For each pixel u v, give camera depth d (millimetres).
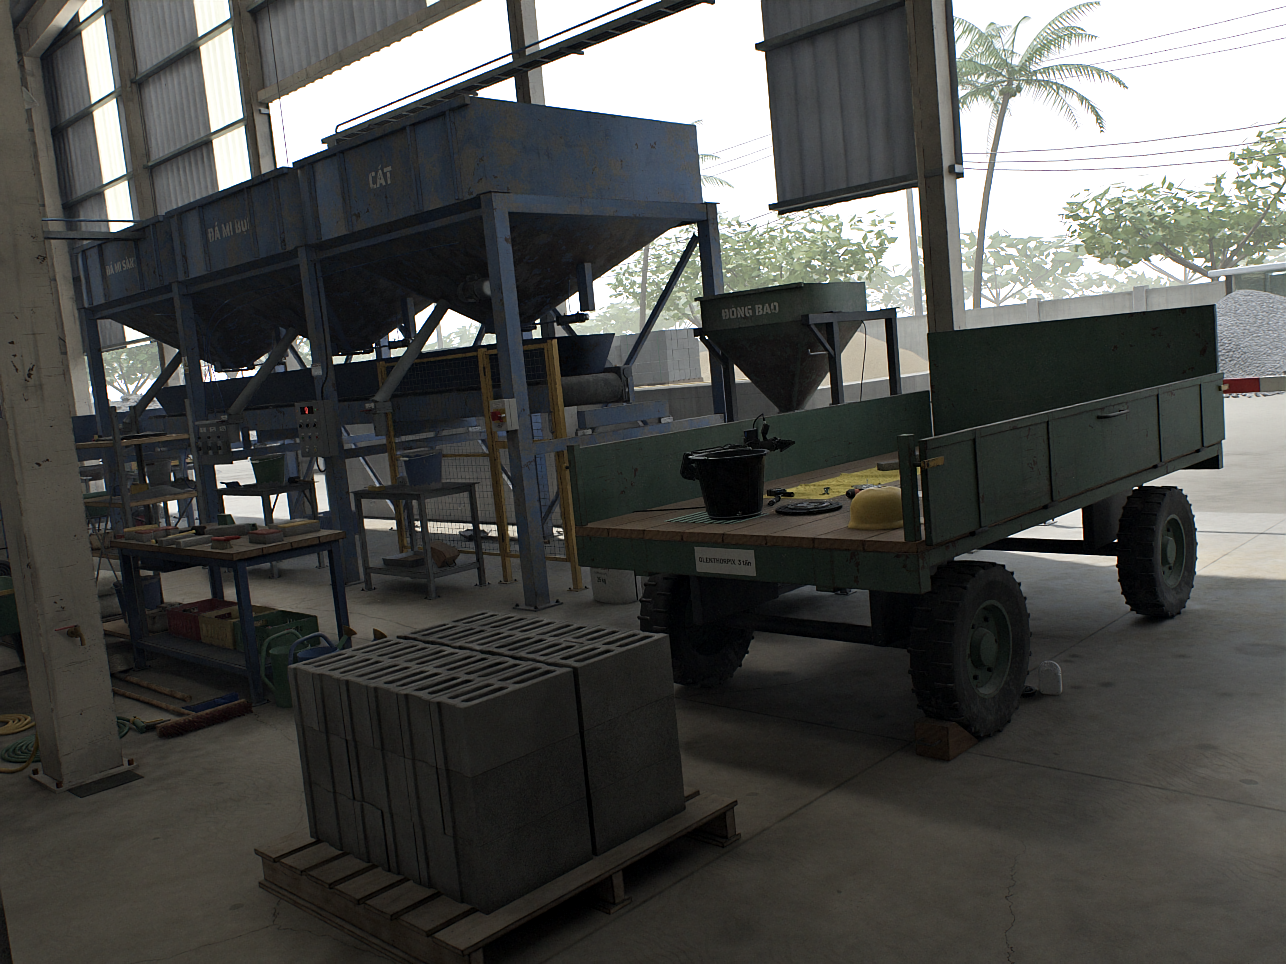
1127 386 6267
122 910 3496
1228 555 6962
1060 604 6156
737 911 3111
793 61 8547
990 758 4042
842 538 3937
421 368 9078
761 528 4338
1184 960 2667
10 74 4564
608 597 7313
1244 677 4652
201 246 9876
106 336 18438
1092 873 3129
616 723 3304
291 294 9669
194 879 3673
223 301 10386
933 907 3029
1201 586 6249
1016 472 4183
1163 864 3141
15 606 6264
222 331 11386
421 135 7538
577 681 3200
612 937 3036
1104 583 6545
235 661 5922
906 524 3745
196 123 15212
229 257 9633
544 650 3468
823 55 8327
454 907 3021
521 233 7759
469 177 7252
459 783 2976
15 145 4578
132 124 16163
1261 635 5217
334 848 3491
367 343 10359
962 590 4101
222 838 3998
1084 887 3056
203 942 3235
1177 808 3486
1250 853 3155
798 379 7434
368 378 9665
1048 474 4382
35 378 4634
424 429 9566
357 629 7293
